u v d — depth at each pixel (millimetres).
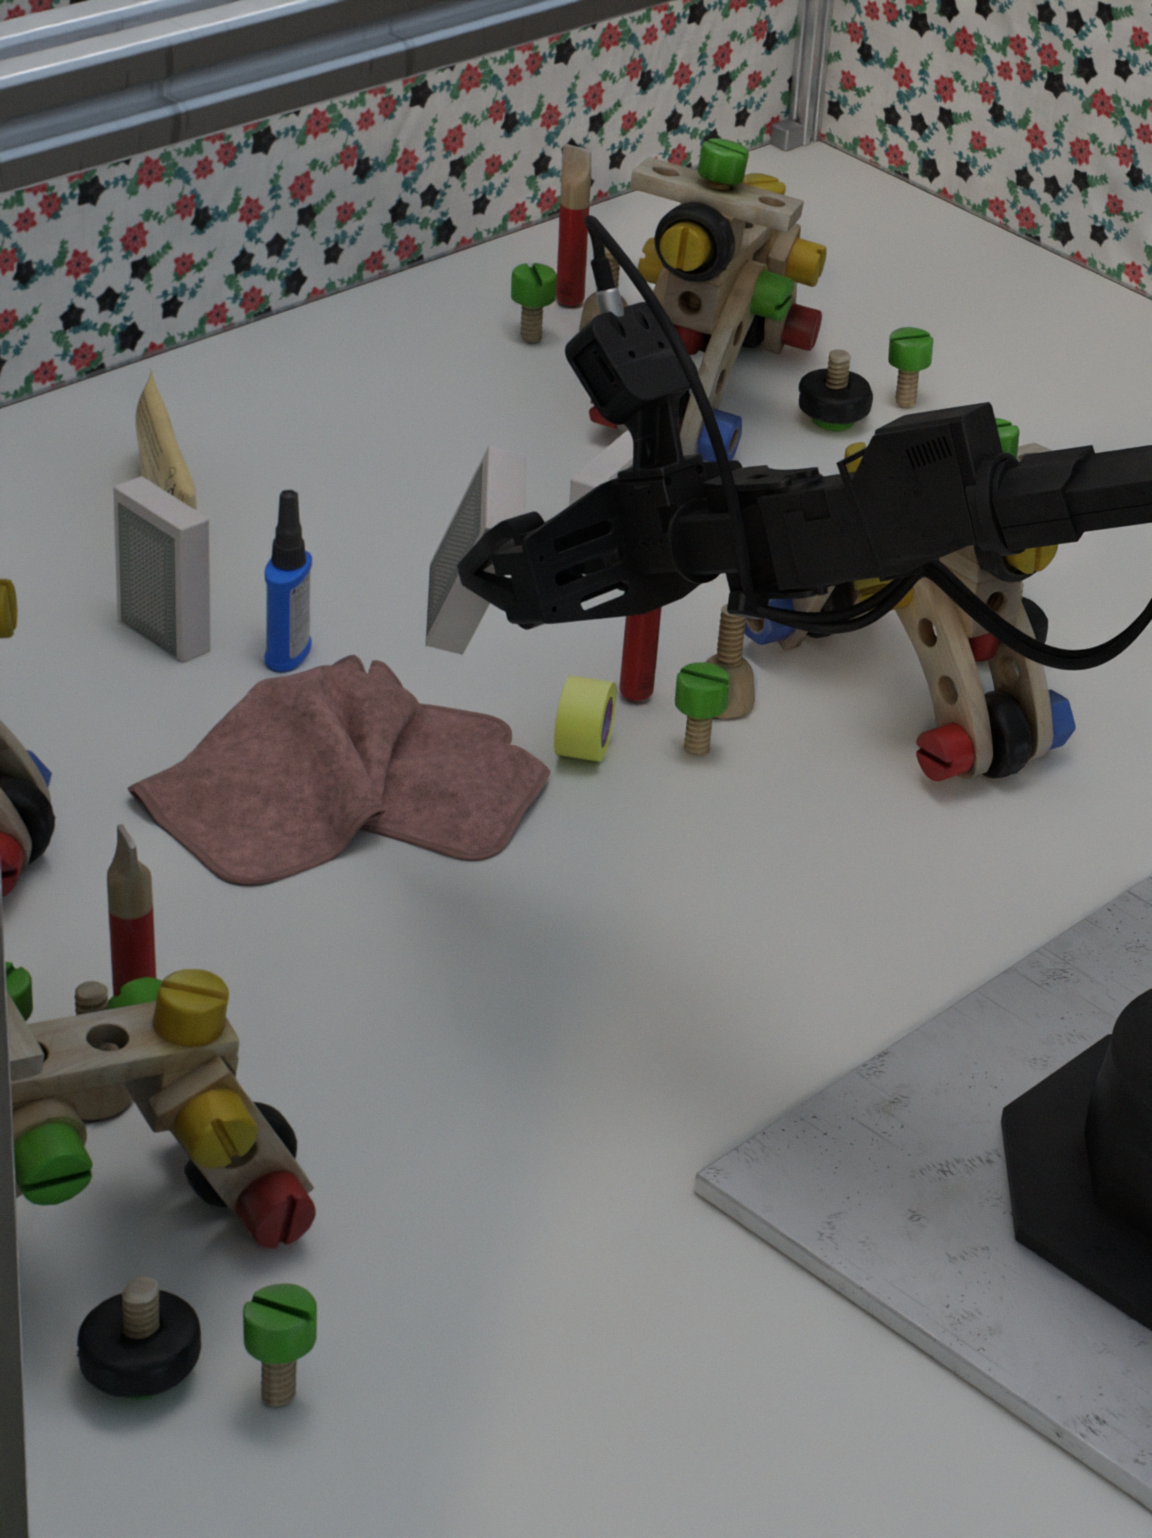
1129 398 2327
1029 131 2481
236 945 1688
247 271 2216
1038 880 1831
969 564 1855
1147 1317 1527
